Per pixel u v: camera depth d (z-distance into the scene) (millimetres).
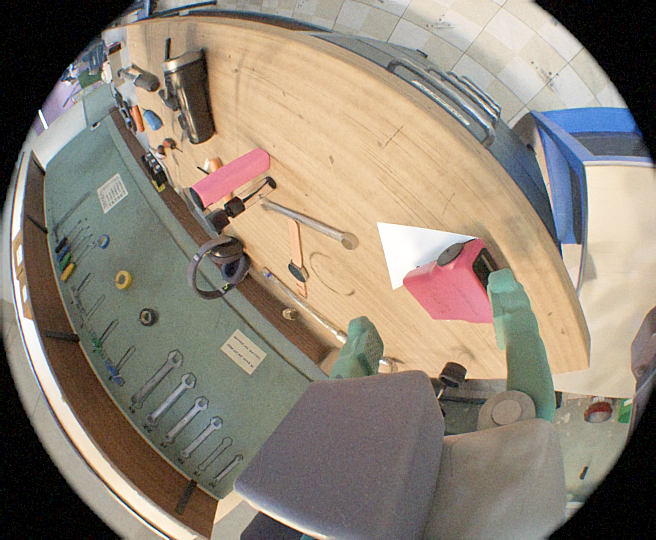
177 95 173
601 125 192
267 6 568
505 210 117
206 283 692
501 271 103
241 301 733
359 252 261
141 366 518
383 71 124
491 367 234
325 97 140
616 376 145
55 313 353
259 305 720
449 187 136
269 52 125
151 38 142
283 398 651
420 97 122
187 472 436
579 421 693
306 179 228
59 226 468
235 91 182
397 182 163
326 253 312
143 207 679
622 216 88
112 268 567
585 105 235
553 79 274
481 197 124
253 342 683
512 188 121
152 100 321
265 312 719
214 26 110
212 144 298
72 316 433
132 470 263
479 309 144
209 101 219
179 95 172
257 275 681
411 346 341
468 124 243
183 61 131
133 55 204
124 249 606
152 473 323
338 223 248
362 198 199
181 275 668
